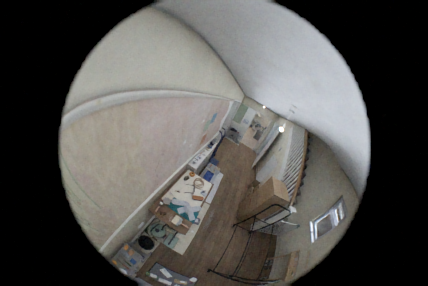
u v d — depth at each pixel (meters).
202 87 0.836
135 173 0.555
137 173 0.579
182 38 0.283
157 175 0.899
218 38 0.340
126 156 0.424
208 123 1.628
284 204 1.297
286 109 1.532
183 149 1.238
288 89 0.621
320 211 0.883
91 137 0.163
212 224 1.650
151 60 0.264
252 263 0.911
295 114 1.330
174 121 0.747
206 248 1.158
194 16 0.131
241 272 0.703
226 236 1.485
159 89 0.432
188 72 0.546
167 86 0.477
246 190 2.816
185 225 0.915
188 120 0.957
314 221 0.907
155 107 0.482
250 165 4.074
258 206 1.516
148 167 0.694
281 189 1.472
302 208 1.513
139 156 0.542
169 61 0.356
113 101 0.209
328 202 0.790
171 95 0.529
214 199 2.198
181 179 1.489
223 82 1.195
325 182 1.180
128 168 0.469
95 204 0.176
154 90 0.385
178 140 0.988
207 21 0.174
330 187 0.941
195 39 0.348
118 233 0.358
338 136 0.376
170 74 0.432
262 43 0.241
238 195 2.554
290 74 0.371
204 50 0.491
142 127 0.465
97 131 0.190
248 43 0.297
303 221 1.190
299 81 0.364
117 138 0.321
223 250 1.187
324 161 1.482
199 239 1.288
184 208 1.108
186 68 0.503
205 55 0.544
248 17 0.094
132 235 0.649
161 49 0.256
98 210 0.189
